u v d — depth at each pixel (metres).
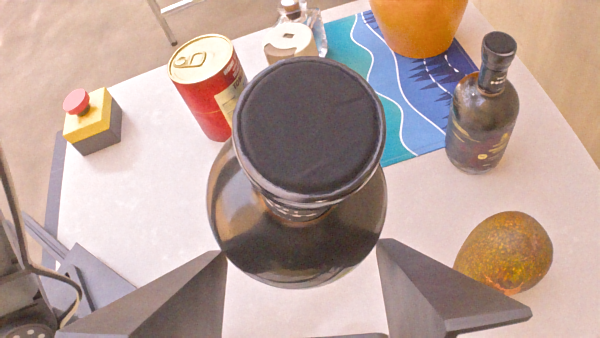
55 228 0.525
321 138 0.076
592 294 0.338
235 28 2.112
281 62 0.081
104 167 0.560
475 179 0.434
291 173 0.075
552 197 0.401
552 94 0.772
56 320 0.308
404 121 0.491
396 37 0.515
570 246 0.369
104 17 2.538
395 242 0.161
